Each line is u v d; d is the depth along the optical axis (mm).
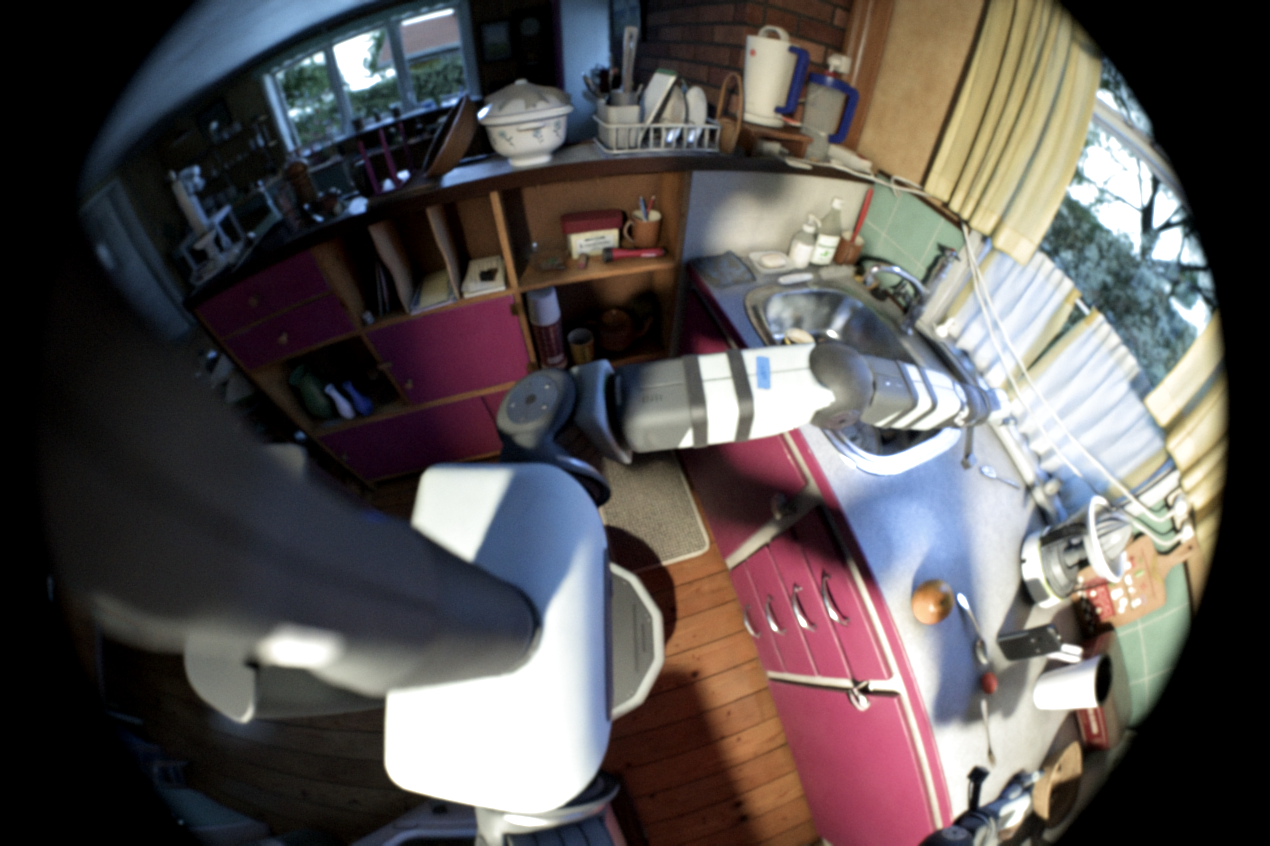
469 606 116
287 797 558
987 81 302
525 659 204
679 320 1090
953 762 266
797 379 312
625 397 332
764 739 888
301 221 571
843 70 657
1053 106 203
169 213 1576
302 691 135
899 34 451
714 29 693
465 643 115
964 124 407
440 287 840
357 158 2308
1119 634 221
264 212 2432
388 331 818
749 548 966
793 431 628
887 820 343
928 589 395
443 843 414
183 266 1919
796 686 740
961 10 257
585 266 895
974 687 331
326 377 1023
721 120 695
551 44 2270
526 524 260
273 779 586
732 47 679
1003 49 223
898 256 802
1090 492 380
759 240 905
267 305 610
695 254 902
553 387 355
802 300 876
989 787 212
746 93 649
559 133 594
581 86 2241
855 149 795
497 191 638
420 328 847
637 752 883
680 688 1007
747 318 781
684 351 1109
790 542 710
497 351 994
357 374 1066
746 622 952
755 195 785
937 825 234
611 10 1209
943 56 388
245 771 550
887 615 428
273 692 113
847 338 927
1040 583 369
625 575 1005
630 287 1135
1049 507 469
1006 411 415
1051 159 264
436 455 1313
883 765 398
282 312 645
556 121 564
